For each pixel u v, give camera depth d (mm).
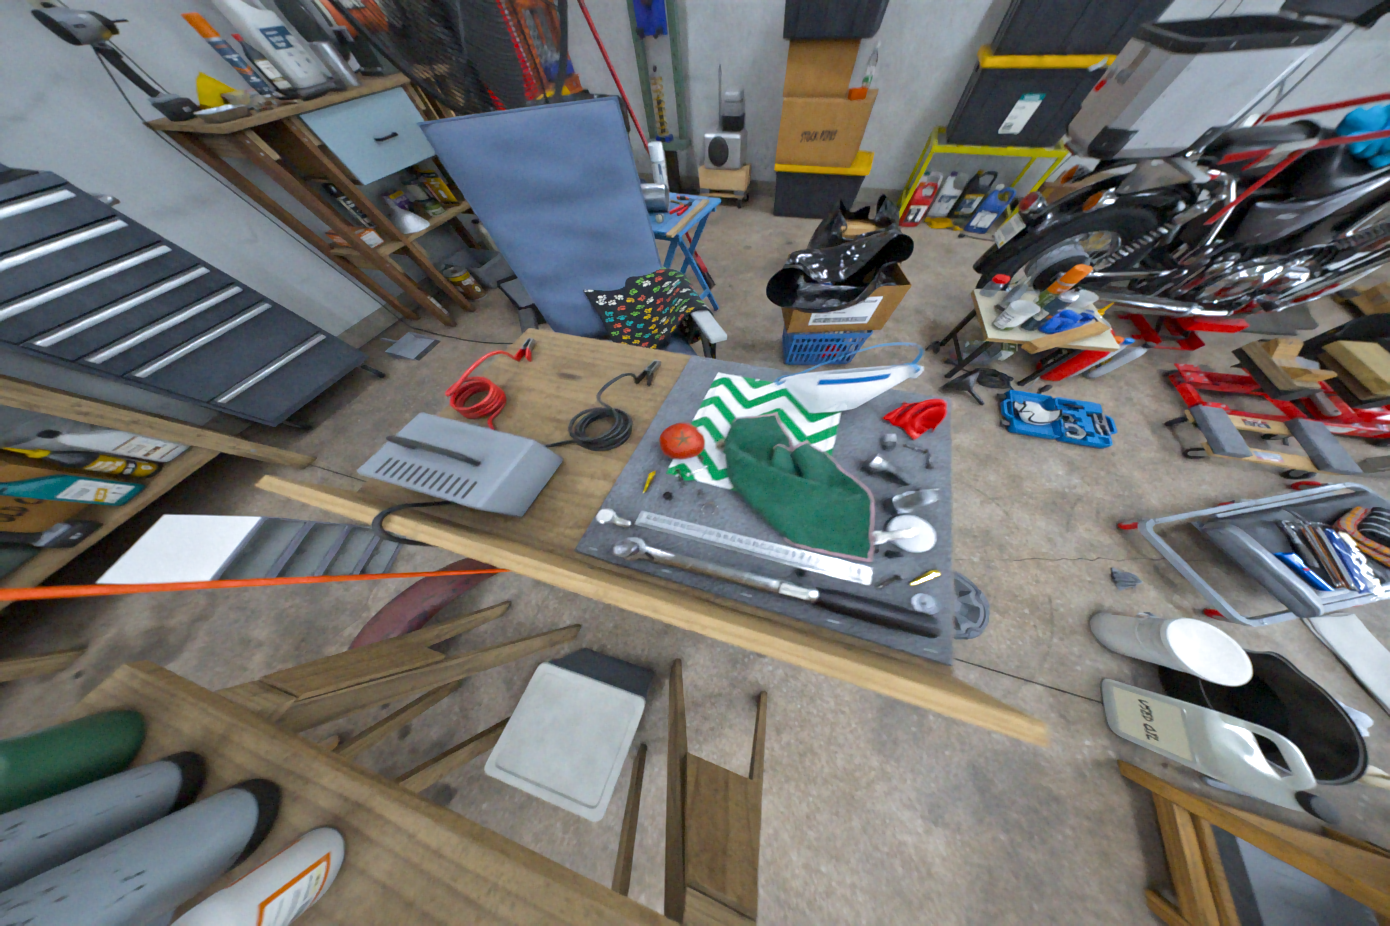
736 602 316
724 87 2173
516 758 688
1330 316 1663
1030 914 693
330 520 1255
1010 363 1569
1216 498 1169
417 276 1969
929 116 2046
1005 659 936
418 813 314
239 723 357
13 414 1052
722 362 489
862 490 355
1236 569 1041
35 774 296
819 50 1724
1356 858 649
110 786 292
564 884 288
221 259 1315
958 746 840
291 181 1173
